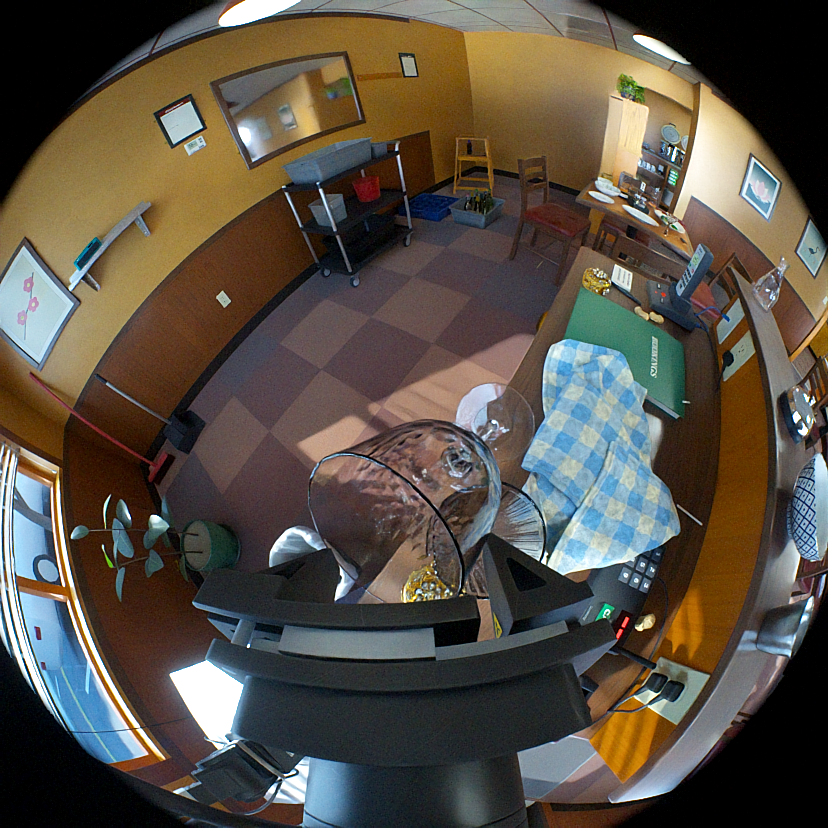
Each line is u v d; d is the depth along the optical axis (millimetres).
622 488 268
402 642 52
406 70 1126
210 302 1514
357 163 1247
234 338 1837
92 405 1005
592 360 335
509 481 337
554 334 422
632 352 361
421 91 1432
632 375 344
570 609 70
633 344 366
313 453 1402
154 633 572
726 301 1389
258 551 1214
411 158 2058
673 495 274
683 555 232
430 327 1638
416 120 1712
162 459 1451
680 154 1240
